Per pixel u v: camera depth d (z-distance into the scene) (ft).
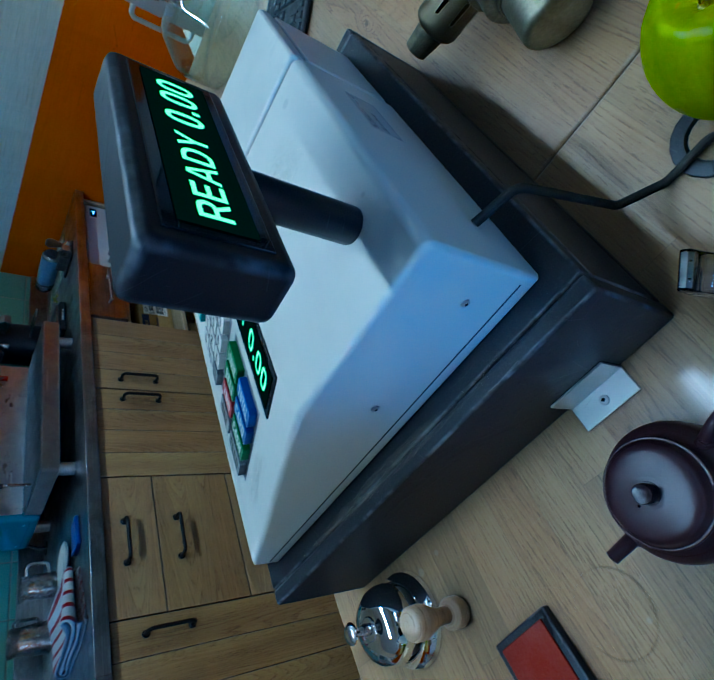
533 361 1.079
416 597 1.595
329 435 1.195
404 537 1.598
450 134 1.329
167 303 0.653
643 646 1.135
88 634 4.553
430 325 1.031
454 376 1.201
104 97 0.851
